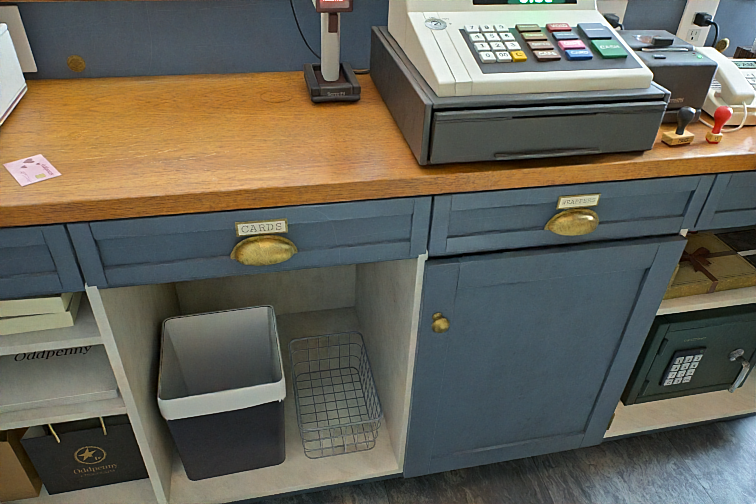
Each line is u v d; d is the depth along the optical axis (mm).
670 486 1506
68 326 999
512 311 1127
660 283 1159
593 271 1098
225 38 1179
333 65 1125
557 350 1227
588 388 1334
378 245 953
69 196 805
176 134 976
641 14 1340
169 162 896
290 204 872
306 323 1774
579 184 970
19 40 1097
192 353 1403
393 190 896
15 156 891
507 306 1115
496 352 1189
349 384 1587
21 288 859
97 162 886
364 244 951
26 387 1073
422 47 921
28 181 831
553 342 1209
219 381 1473
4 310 955
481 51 919
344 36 1226
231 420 1231
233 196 844
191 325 1360
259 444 1307
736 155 1003
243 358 1452
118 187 829
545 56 919
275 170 888
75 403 1095
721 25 1400
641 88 935
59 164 877
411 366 1177
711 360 1525
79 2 1087
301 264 943
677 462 1565
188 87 1149
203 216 853
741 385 1627
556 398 1330
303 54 1230
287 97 1127
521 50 937
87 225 822
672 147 1013
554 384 1297
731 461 1575
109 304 968
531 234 1010
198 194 830
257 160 912
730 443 1622
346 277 1771
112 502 1287
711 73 1038
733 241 1424
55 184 829
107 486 1317
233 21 1163
